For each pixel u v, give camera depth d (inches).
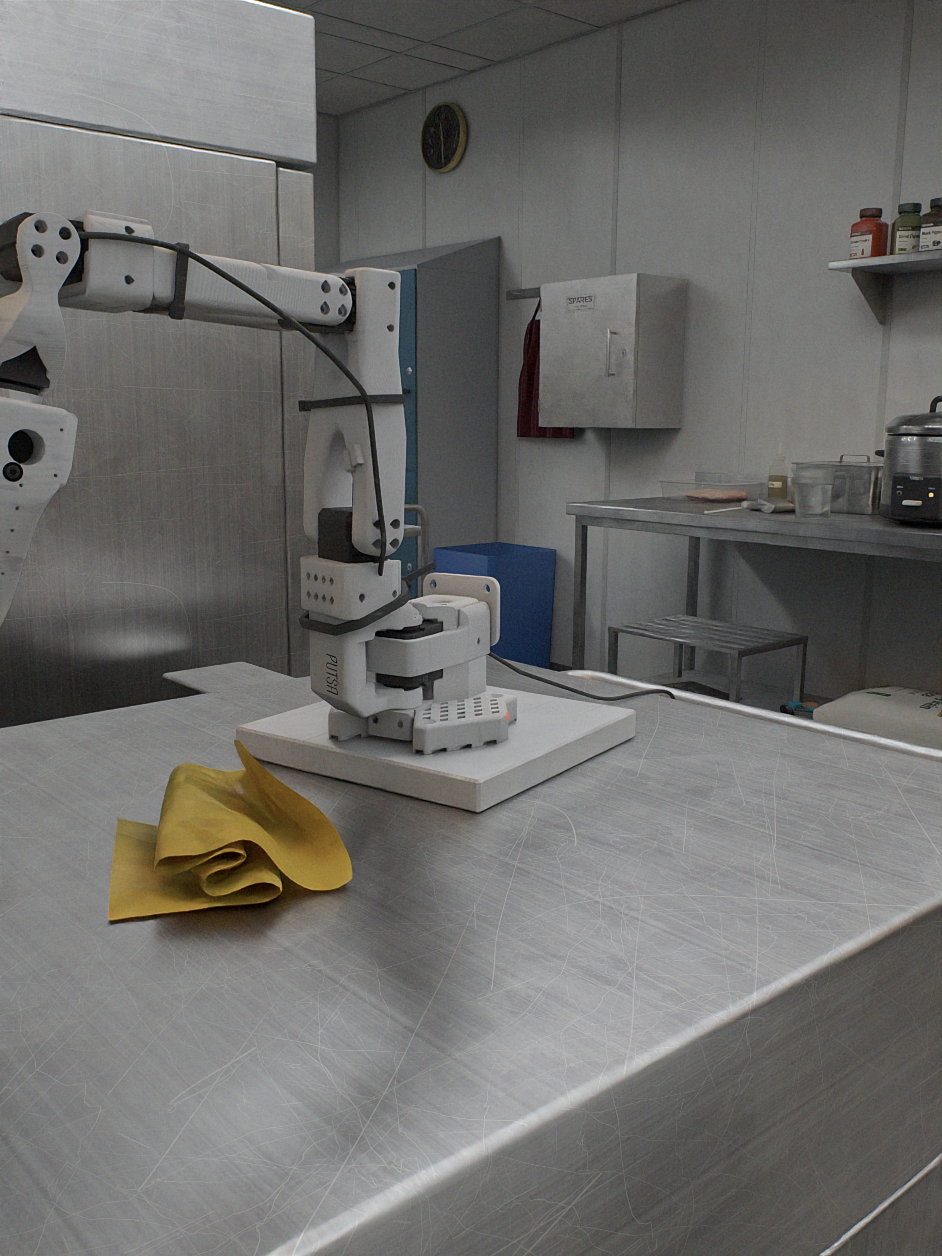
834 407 156.01
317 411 23.80
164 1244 10.84
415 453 195.71
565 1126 13.08
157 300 19.86
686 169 169.60
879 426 151.32
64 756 26.21
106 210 36.81
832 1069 17.07
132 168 37.16
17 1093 13.23
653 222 175.32
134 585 39.30
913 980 18.42
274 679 37.37
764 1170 16.18
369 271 22.12
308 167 41.61
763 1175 16.19
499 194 199.70
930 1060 19.28
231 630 42.05
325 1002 15.31
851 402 154.02
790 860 20.29
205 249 39.22
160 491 39.43
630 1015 15.02
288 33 40.07
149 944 16.96
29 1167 11.93
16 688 37.15
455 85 204.79
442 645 25.20
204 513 40.64
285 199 41.10
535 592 194.92
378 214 225.75
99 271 19.04
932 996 18.97
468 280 197.61
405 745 24.74
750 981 15.94
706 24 164.04
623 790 24.03
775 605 166.95
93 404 37.45
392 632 24.82
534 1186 12.87
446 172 209.33
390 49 188.97
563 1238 13.36
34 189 35.26
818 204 154.20
